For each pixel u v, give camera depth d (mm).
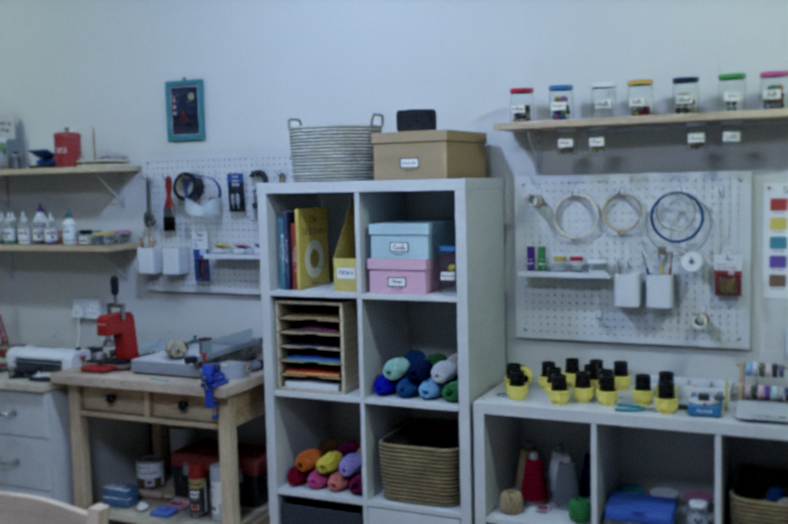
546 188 3133
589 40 3053
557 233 3132
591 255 3092
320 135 3075
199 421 3234
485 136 3157
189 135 3725
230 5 3606
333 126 3066
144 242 3889
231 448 3174
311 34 3473
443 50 3264
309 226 3213
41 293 4153
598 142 2908
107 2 3848
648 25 2972
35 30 4021
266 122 3589
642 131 3011
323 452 3348
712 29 2895
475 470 2923
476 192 2942
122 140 3885
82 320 4070
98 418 3666
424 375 3022
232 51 3622
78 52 3936
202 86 3682
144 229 3882
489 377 3093
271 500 3254
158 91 3785
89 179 3978
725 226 2910
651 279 2940
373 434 3136
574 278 3123
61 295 4106
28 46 4046
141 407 3338
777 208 2864
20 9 4044
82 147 3976
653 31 2968
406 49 3321
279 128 3568
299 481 3251
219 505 3322
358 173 3113
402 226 2978
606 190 3052
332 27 3434
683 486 3066
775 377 2798
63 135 3751
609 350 3124
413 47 3310
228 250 3640
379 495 3152
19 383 3426
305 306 3370
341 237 3164
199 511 3354
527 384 3076
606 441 2896
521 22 3140
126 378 3274
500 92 3194
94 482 3652
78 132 3978
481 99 3224
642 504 2797
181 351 3325
